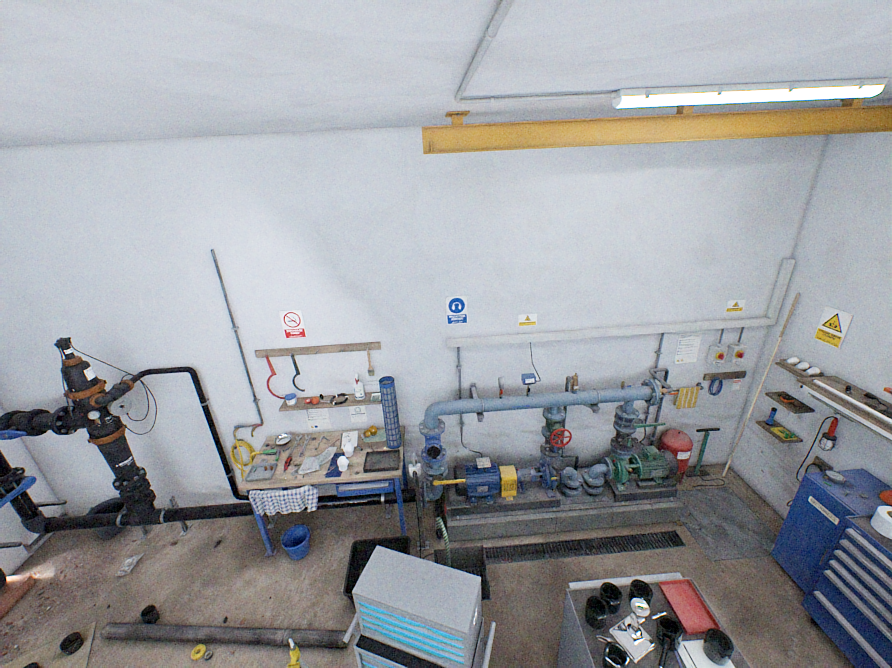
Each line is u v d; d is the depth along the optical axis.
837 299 2.756
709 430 3.609
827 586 2.376
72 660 2.571
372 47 0.897
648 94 1.590
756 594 2.754
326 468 3.025
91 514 3.475
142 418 3.312
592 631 1.835
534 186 2.756
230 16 0.685
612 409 3.580
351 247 2.847
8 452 3.216
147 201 2.640
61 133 2.018
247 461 3.560
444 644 1.783
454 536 3.234
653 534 3.235
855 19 0.871
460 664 1.807
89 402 2.714
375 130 2.555
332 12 0.691
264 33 0.774
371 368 3.186
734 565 2.956
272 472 2.974
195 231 2.736
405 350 3.209
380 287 2.982
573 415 3.580
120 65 0.930
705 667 1.683
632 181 2.784
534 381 2.918
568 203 2.818
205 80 1.112
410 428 3.525
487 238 2.882
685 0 0.718
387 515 3.539
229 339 3.075
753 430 3.570
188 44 0.813
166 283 2.869
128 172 2.563
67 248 2.728
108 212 2.652
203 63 0.950
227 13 0.672
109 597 2.959
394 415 3.086
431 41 0.877
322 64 1.014
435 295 3.035
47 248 2.720
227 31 0.754
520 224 2.856
